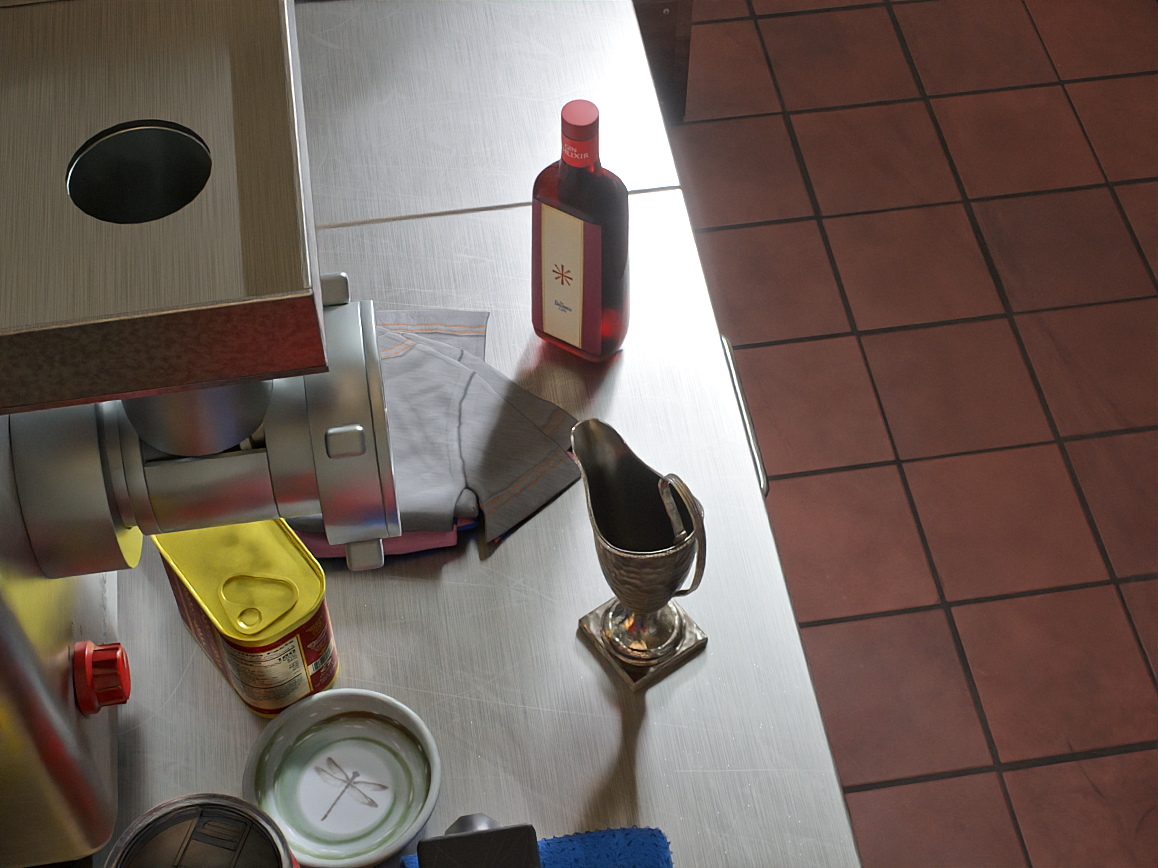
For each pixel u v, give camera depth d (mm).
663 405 1020
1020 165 2383
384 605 939
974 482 2073
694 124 2423
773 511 2045
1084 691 1910
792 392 2149
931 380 2162
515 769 883
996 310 2230
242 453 722
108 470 715
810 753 890
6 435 691
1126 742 1875
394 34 1207
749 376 2163
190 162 653
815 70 2490
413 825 839
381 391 712
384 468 715
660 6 2261
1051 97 2463
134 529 762
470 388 1008
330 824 855
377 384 712
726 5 2570
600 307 992
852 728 1881
